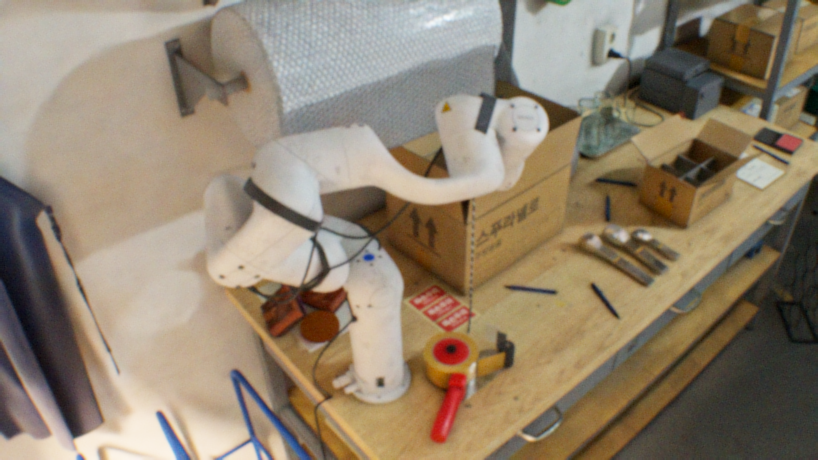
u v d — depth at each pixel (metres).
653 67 2.171
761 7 2.336
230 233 0.854
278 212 0.790
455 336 1.306
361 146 0.845
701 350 2.208
